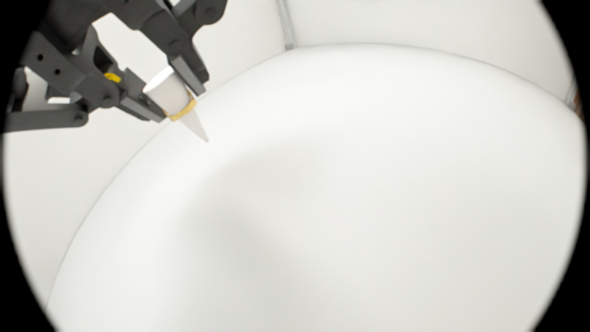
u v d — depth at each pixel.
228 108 0.271
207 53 0.366
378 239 0.081
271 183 0.129
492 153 0.086
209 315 0.065
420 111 0.150
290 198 0.116
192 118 0.089
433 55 0.309
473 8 0.174
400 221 0.084
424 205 0.085
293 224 0.101
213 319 0.063
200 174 0.159
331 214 0.100
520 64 0.151
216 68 0.407
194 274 0.085
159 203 0.143
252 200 0.122
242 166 0.152
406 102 0.167
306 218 0.102
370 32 0.454
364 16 0.420
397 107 0.163
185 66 0.060
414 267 0.063
